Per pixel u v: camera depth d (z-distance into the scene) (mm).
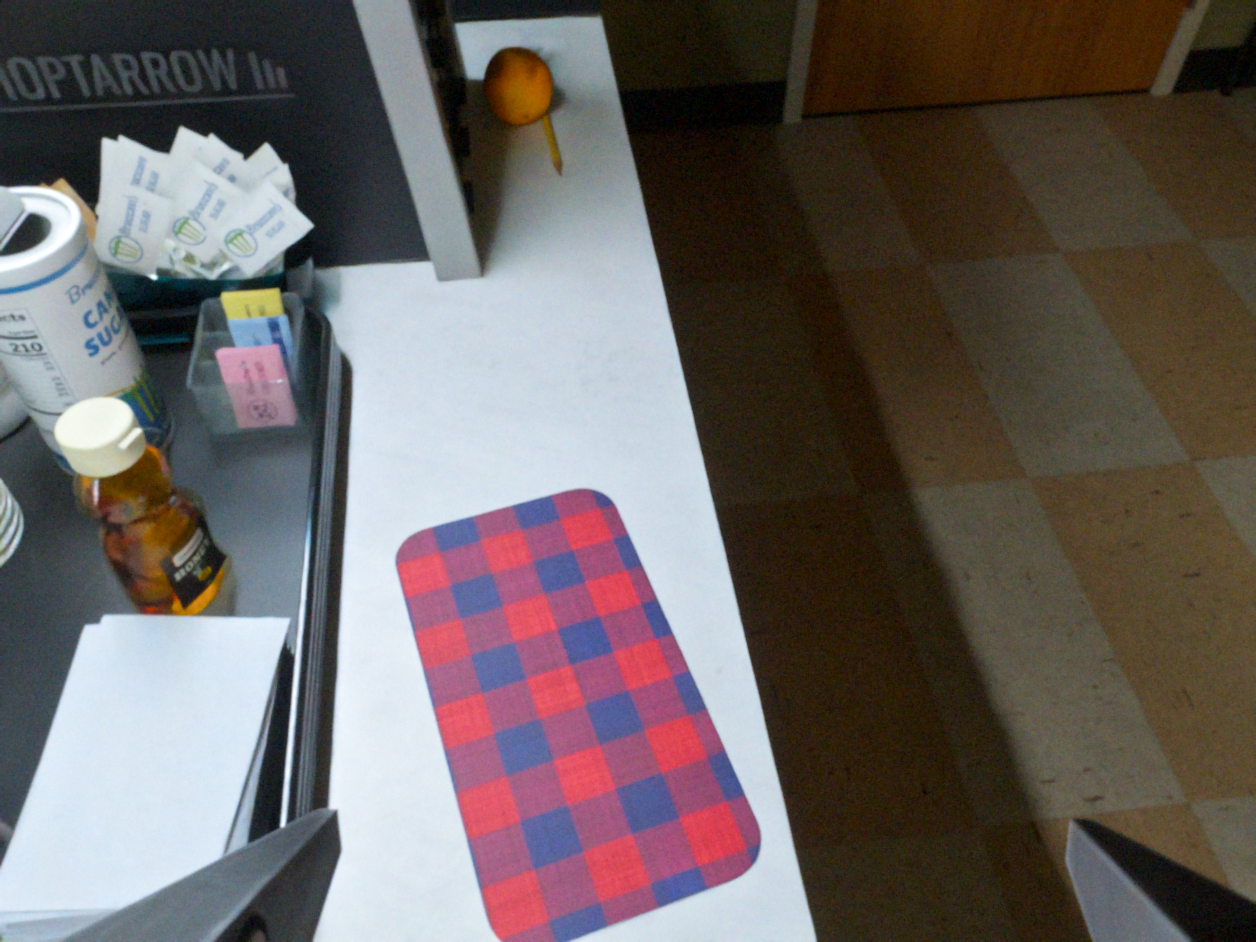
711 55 2561
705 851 579
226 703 581
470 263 877
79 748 564
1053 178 2557
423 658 655
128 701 581
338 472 753
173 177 787
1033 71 2708
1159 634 1742
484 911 558
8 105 761
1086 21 2626
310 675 615
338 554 707
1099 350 2174
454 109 1017
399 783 604
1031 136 2672
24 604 674
